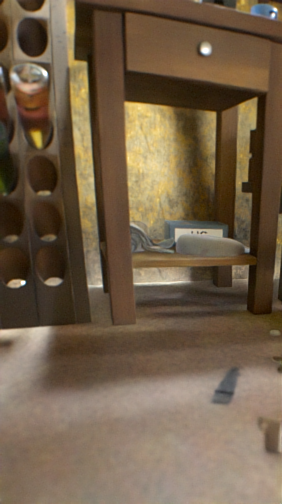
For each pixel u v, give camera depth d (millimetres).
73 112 1390
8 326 1127
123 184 1061
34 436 674
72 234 1162
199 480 603
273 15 1141
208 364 993
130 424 728
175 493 574
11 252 1109
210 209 1737
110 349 1041
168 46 954
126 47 920
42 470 597
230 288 1731
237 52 1023
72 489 565
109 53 926
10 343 1038
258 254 1306
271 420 658
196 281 1818
